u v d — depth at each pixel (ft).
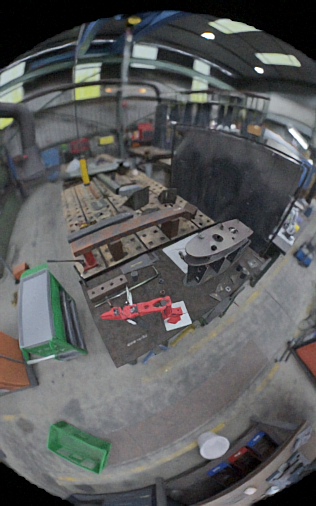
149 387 4.176
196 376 4.466
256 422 2.812
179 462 2.194
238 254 3.926
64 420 2.818
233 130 14.276
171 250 4.240
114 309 2.017
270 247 5.298
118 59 5.793
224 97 17.292
